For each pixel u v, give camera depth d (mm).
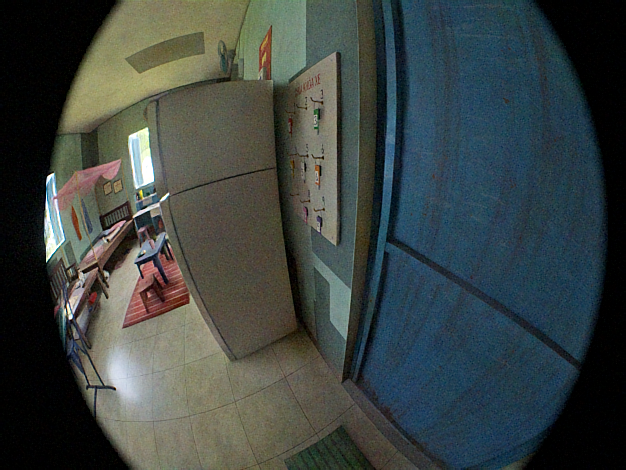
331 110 410
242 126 613
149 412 329
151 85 1455
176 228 557
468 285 286
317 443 565
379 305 585
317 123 437
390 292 526
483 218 247
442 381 366
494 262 233
